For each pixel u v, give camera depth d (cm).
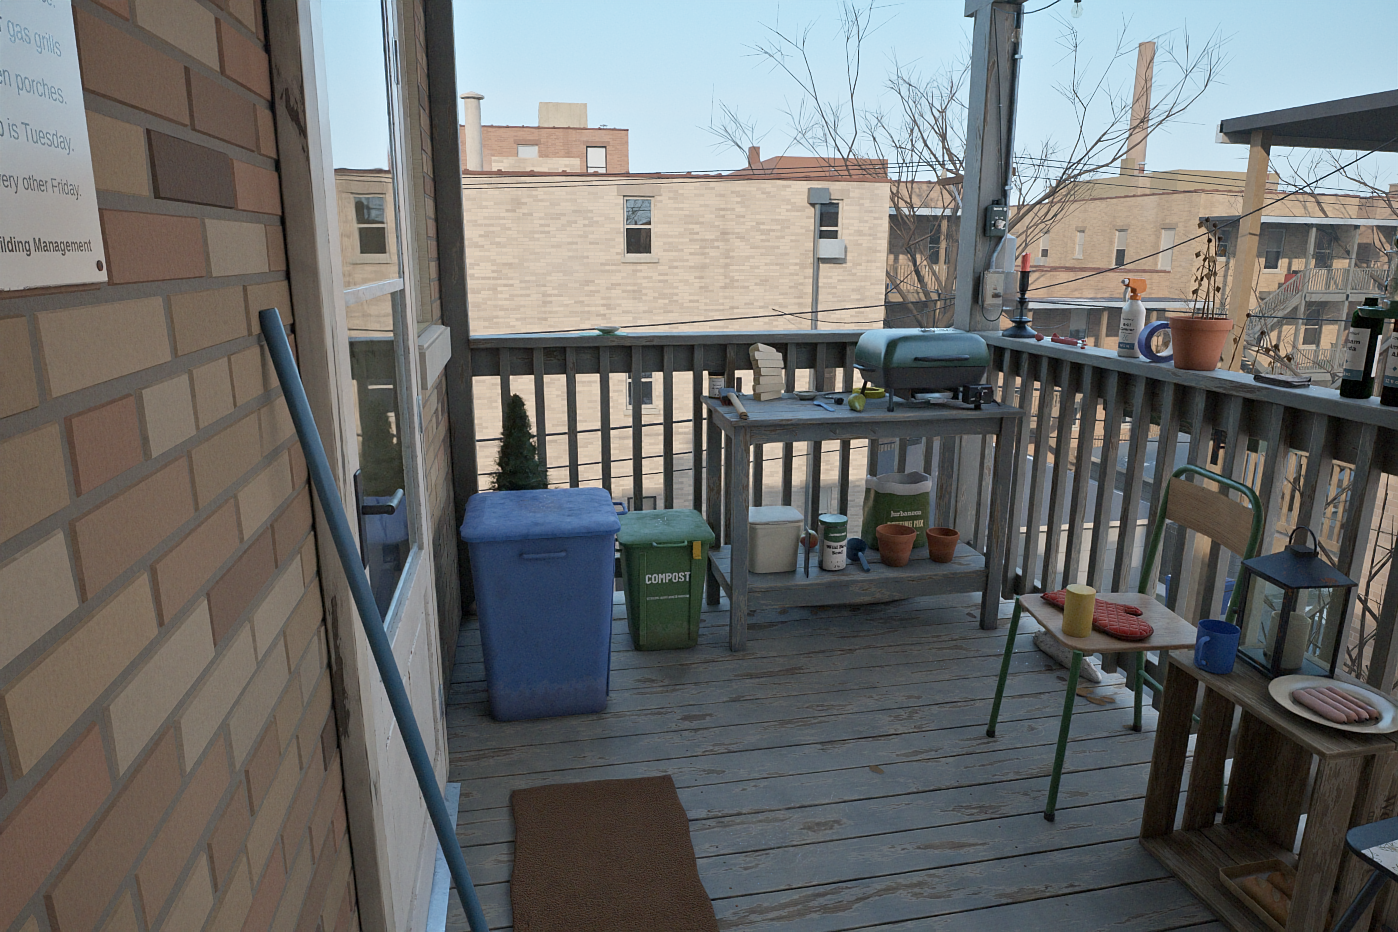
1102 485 275.3
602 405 330.7
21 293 50.9
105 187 62.2
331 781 120.9
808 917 183.5
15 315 50.5
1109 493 275.3
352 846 129.8
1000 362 339.2
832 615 337.7
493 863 199.5
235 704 85.3
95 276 58.6
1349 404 185.9
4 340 48.9
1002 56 325.5
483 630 251.1
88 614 57.8
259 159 100.7
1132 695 275.9
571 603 252.7
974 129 337.2
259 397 97.6
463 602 337.8
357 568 106.0
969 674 290.3
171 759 68.9
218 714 79.8
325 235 114.0
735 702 272.1
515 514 256.0
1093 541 280.9
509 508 261.9
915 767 237.5
